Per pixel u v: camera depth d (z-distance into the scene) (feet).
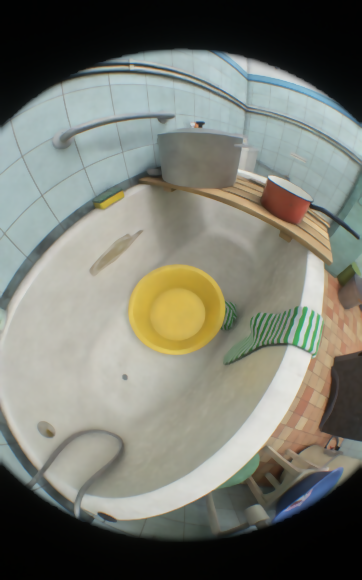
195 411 0.976
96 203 1.110
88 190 1.009
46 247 0.969
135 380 1.695
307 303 0.654
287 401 0.434
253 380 0.658
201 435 0.582
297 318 0.616
